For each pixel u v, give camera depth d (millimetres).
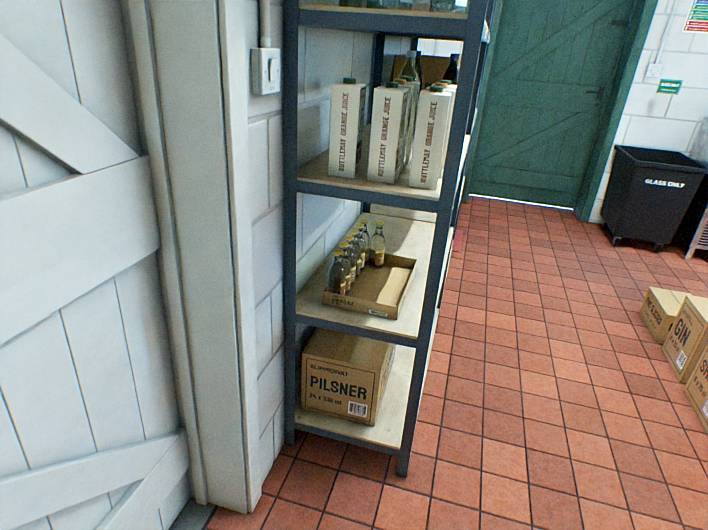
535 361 2079
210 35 773
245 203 949
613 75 3575
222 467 1268
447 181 1044
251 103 929
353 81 1086
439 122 1047
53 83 673
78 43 722
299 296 1396
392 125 1078
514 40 3695
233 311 1018
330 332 1556
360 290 1446
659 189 3081
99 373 898
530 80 3783
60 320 784
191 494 1365
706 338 1897
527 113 3892
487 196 4275
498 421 1731
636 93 3387
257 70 901
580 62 3636
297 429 1631
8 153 645
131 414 1019
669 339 2169
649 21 3178
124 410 993
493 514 1388
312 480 1449
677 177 3018
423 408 1766
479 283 2729
